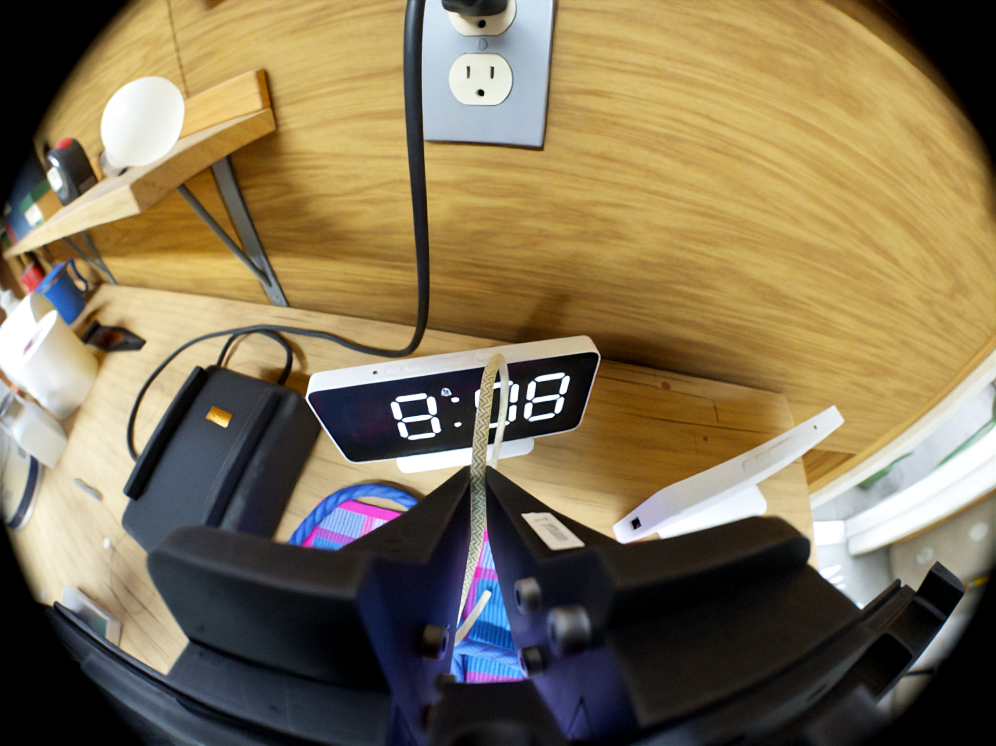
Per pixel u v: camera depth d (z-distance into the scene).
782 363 0.246
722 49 0.101
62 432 0.176
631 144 0.156
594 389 0.266
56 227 0.107
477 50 0.126
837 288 0.177
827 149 0.115
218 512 0.137
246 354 0.275
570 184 0.183
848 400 0.255
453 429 0.209
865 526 0.814
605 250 0.213
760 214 0.162
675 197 0.173
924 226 0.111
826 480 0.393
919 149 0.081
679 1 0.089
